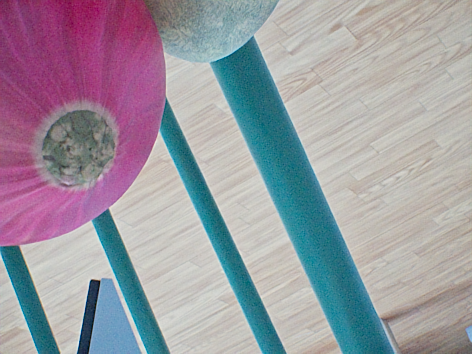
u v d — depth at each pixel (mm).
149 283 2426
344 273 796
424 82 2138
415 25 1975
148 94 308
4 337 2404
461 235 2771
